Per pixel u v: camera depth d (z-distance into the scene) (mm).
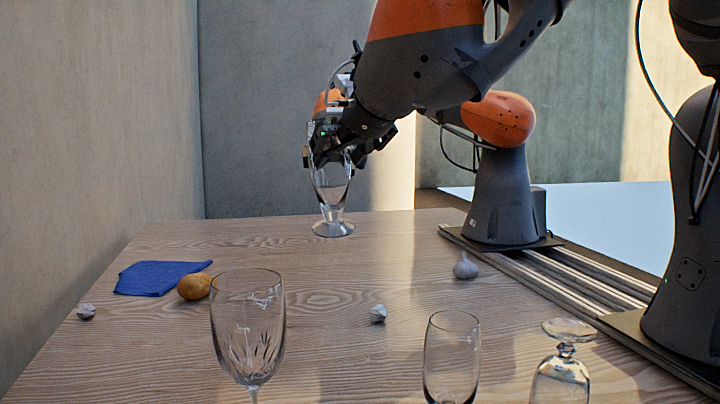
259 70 4594
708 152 612
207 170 4663
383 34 509
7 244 824
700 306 658
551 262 1182
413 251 1387
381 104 583
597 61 7539
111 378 686
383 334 857
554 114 7531
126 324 879
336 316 936
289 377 710
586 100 7624
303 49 4651
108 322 884
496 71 499
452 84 492
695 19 542
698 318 657
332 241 1499
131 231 1793
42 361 720
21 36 883
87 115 1315
